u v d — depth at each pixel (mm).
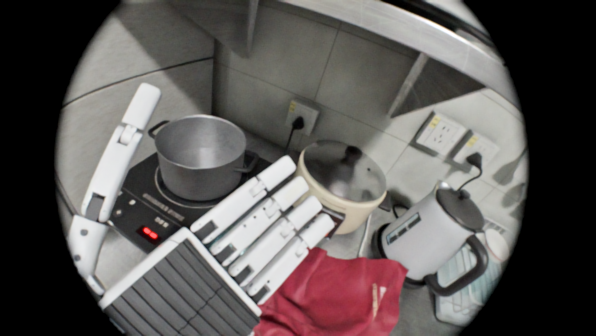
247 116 726
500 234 591
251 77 638
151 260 104
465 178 552
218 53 639
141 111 117
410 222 430
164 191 419
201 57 560
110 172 104
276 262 151
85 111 330
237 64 631
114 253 350
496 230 590
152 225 359
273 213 154
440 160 556
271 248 148
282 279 148
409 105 405
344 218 423
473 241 337
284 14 504
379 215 612
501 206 545
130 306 86
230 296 117
